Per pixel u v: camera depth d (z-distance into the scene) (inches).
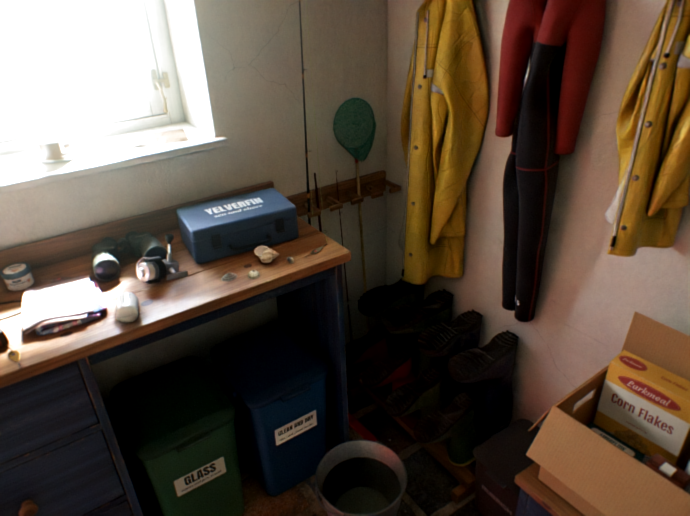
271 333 72.79
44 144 56.06
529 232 55.33
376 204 81.81
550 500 49.56
